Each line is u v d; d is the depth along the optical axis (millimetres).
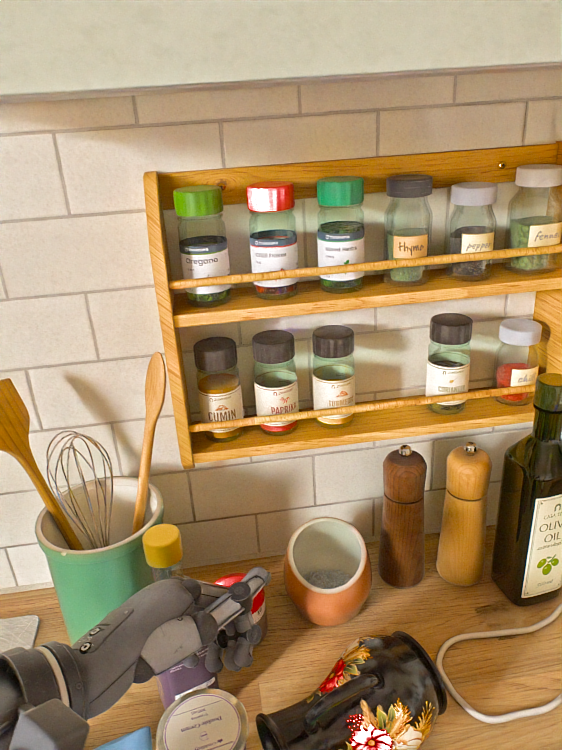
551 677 596
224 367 601
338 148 584
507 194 626
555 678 595
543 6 261
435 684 518
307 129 573
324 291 598
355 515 773
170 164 569
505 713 565
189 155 568
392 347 681
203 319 563
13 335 616
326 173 584
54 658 368
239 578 656
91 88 251
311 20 251
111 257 597
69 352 631
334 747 482
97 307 616
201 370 660
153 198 536
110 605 585
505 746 538
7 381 594
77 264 595
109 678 375
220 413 619
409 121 583
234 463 716
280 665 626
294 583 655
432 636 648
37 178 558
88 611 587
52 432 667
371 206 612
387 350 682
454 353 673
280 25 251
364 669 508
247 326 647
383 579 719
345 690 461
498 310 680
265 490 738
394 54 261
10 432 585
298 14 250
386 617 675
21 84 246
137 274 607
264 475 729
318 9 250
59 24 240
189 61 251
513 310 683
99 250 593
